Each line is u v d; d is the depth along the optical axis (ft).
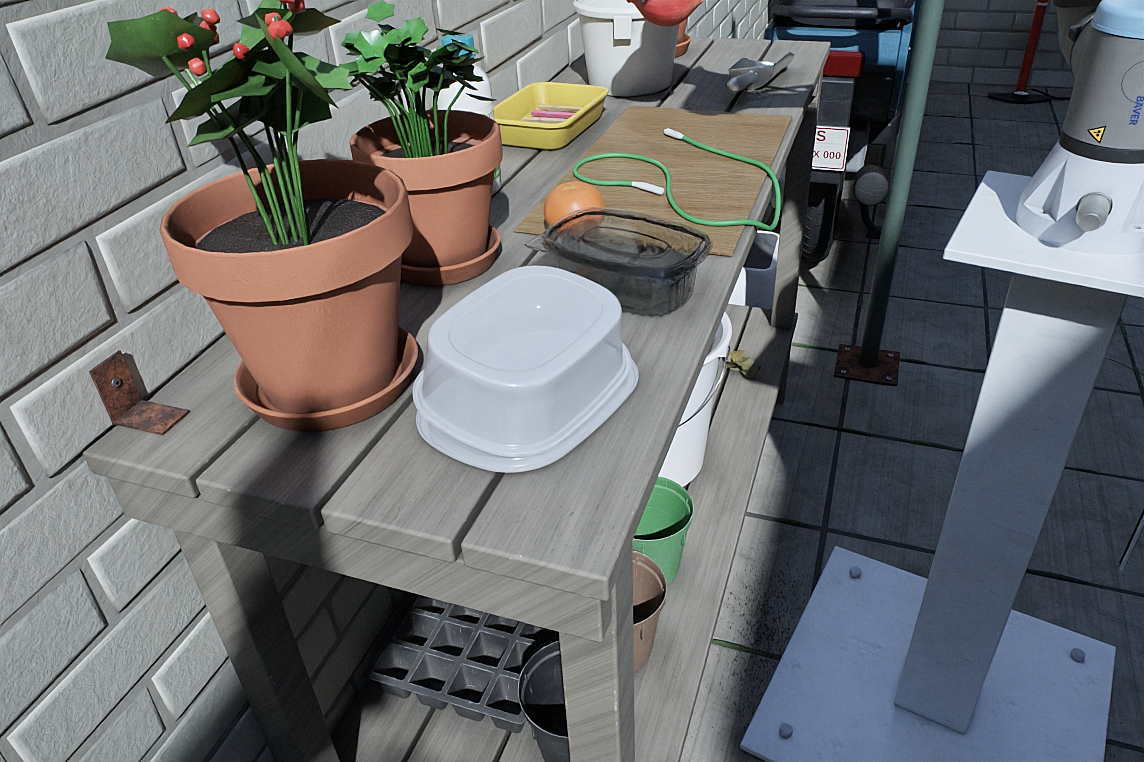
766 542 5.072
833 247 8.189
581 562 1.698
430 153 2.592
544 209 2.866
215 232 2.067
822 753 3.910
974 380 6.314
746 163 3.392
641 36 4.031
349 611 3.447
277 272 1.760
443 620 3.677
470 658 3.560
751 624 4.586
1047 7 11.382
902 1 5.980
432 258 2.643
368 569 1.952
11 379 1.889
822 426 5.957
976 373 6.386
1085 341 2.751
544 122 3.837
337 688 3.449
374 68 2.294
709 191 3.177
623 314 2.488
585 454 1.973
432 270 2.625
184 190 2.283
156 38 1.601
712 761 3.950
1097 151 2.480
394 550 1.875
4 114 1.788
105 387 2.112
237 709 2.849
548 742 3.047
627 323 2.445
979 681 3.733
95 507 2.170
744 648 4.443
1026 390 2.941
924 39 5.113
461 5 3.546
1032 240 2.656
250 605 2.457
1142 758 3.864
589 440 2.014
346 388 2.068
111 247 2.086
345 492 1.903
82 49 1.931
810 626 4.497
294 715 2.765
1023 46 11.718
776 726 4.032
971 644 3.650
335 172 2.187
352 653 3.521
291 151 1.787
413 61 2.461
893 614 4.536
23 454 1.957
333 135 2.854
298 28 1.816
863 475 5.513
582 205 2.786
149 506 2.130
